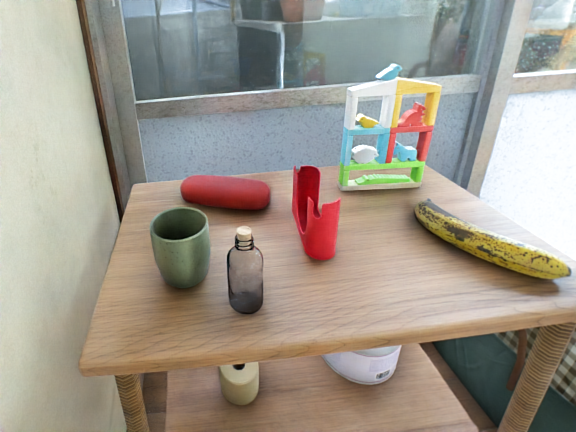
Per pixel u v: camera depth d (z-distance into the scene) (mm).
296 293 372
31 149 376
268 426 533
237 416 551
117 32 651
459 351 709
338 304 354
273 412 552
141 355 315
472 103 759
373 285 374
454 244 411
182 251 354
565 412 500
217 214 534
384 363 560
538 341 392
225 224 507
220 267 421
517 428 435
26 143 366
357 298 359
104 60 647
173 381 614
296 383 594
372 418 530
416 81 492
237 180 555
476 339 654
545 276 350
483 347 639
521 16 643
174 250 354
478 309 331
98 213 601
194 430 535
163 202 582
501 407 612
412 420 522
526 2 633
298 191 530
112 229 683
